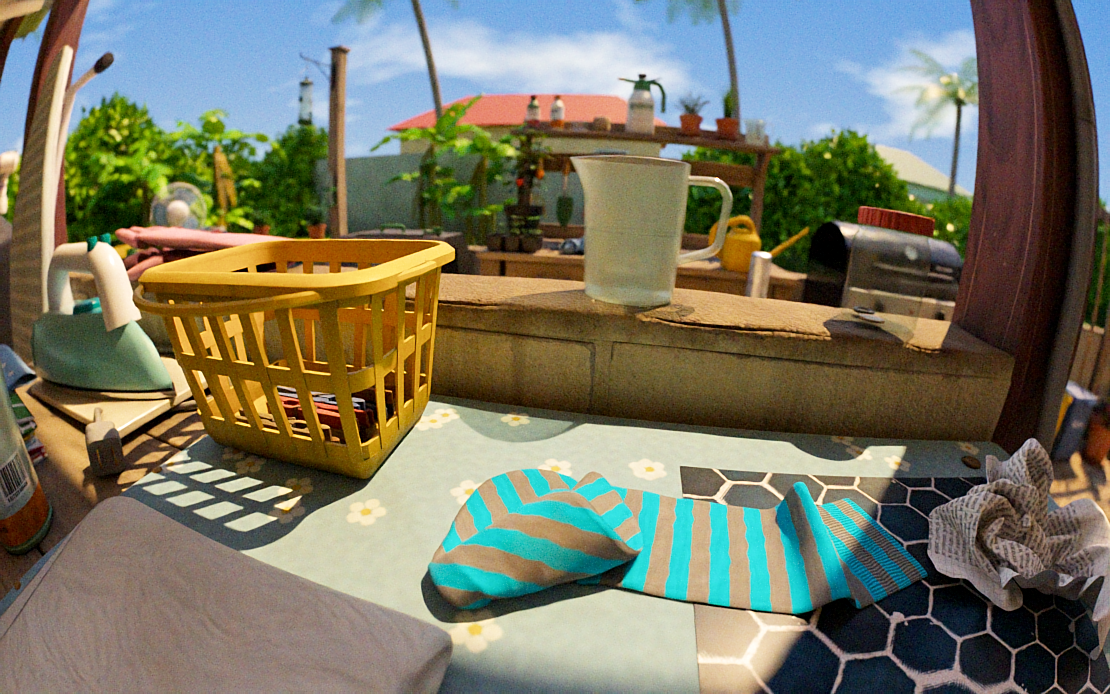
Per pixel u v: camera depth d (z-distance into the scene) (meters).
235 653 0.103
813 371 0.321
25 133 0.417
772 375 0.328
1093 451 1.383
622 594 0.181
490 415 0.336
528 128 1.781
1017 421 0.303
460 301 0.358
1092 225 0.206
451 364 0.370
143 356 0.280
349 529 0.206
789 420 0.336
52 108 0.342
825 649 0.143
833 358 0.314
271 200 8.233
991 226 0.323
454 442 0.296
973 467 0.256
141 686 0.078
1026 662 0.093
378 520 0.216
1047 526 0.162
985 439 0.308
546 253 1.556
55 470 0.188
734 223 1.415
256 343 0.203
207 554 0.143
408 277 0.218
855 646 0.141
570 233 2.008
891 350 0.304
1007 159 0.285
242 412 0.262
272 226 8.419
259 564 0.150
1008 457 0.264
